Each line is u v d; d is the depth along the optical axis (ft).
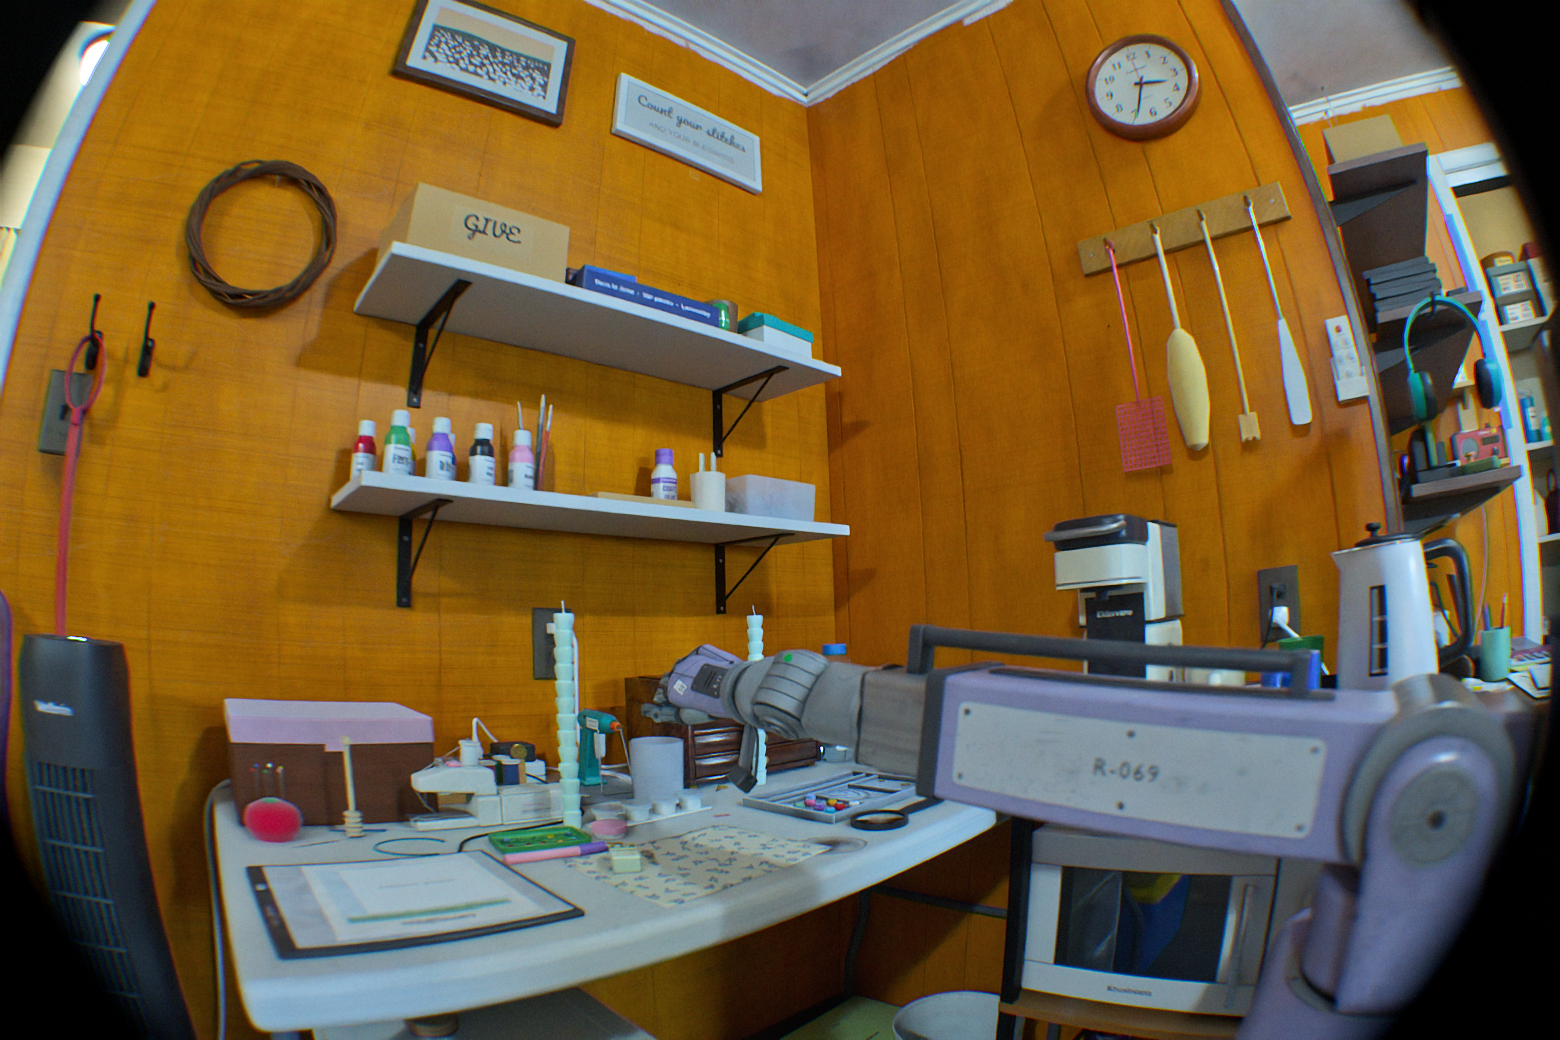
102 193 2.197
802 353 4.544
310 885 1.489
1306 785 0.987
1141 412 3.587
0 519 1.801
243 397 2.756
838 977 4.710
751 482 4.870
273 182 2.889
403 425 2.870
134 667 2.213
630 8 4.679
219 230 2.683
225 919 2.211
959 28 4.795
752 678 2.250
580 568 3.913
